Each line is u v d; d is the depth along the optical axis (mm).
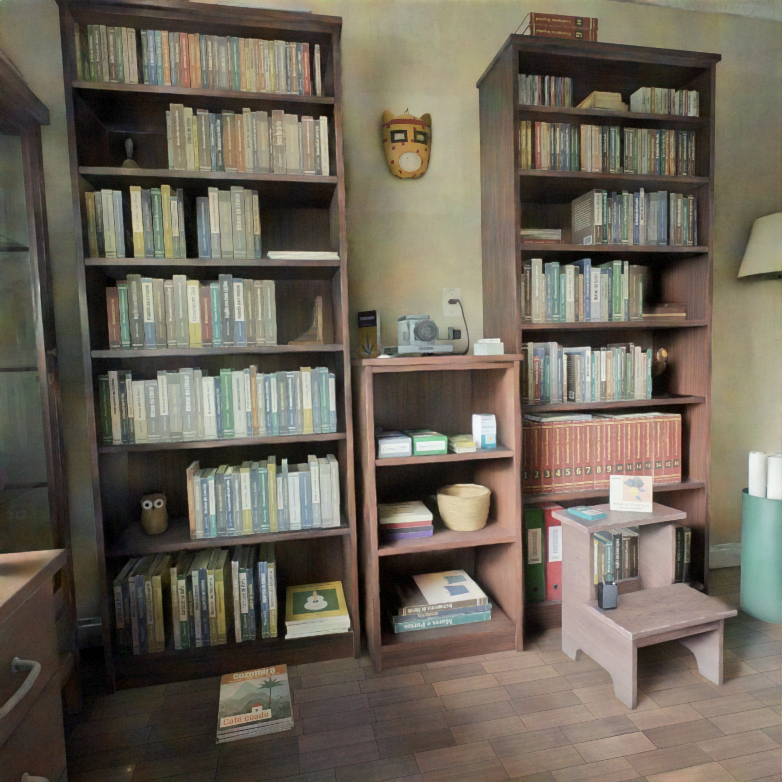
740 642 1884
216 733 1502
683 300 2168
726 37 2364
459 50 2126
